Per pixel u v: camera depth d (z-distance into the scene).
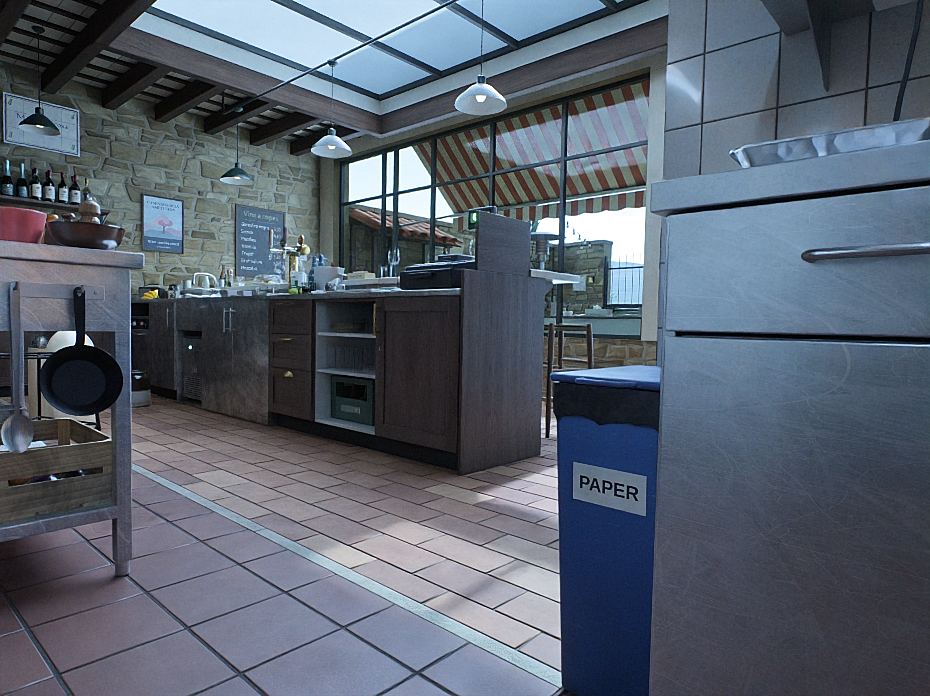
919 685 0.594
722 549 0.722
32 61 5.247
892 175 0.596
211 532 1.942
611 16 4.584
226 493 2.383
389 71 5.841
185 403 4.791
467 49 5.339
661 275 1.380
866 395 0.619
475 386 2.767
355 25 4.947
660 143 4.651
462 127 6.201
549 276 3.161
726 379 0.714
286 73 5.621
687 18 1.325
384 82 6.112
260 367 3.922
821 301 0.645
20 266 1.397
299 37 5.176
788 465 0.670
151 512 2.138
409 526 2.037
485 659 1.238
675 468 0.760
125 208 6.100
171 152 6.411
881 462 0.611
